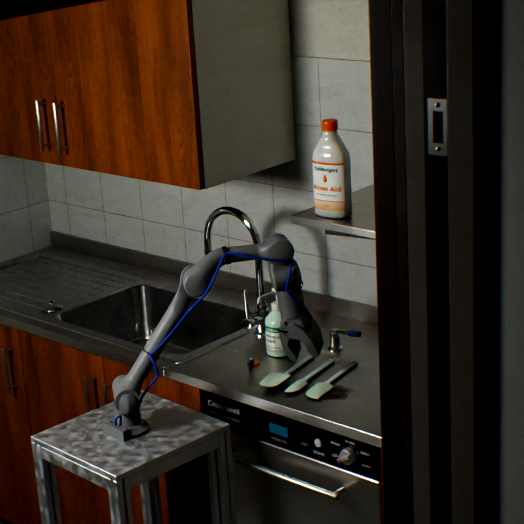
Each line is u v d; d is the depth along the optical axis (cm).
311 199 384.0
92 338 387.6
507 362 207.1
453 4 193.3
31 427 422.6
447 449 220.1
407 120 206.4
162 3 348.1
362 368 349.2
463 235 204.1
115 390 335.6
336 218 332.5
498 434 212.6
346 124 366.3
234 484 356.5
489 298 206.1
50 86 392.9
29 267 459.9
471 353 209.6
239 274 414.8
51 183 473.4
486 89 195.5
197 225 423.2
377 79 208.4
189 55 346.5
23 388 419.3
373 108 211.4
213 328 410.7
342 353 360.3
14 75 404.3
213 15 349.3
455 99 197.9
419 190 208.7
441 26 196.9
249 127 367.3
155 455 325.7
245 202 404.2
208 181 360.0
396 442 228.1
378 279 221.1
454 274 207.5
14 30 397.8
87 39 374.4
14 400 425.3
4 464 441.5
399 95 206.2
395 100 207.0
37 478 346.1
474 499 218.0
